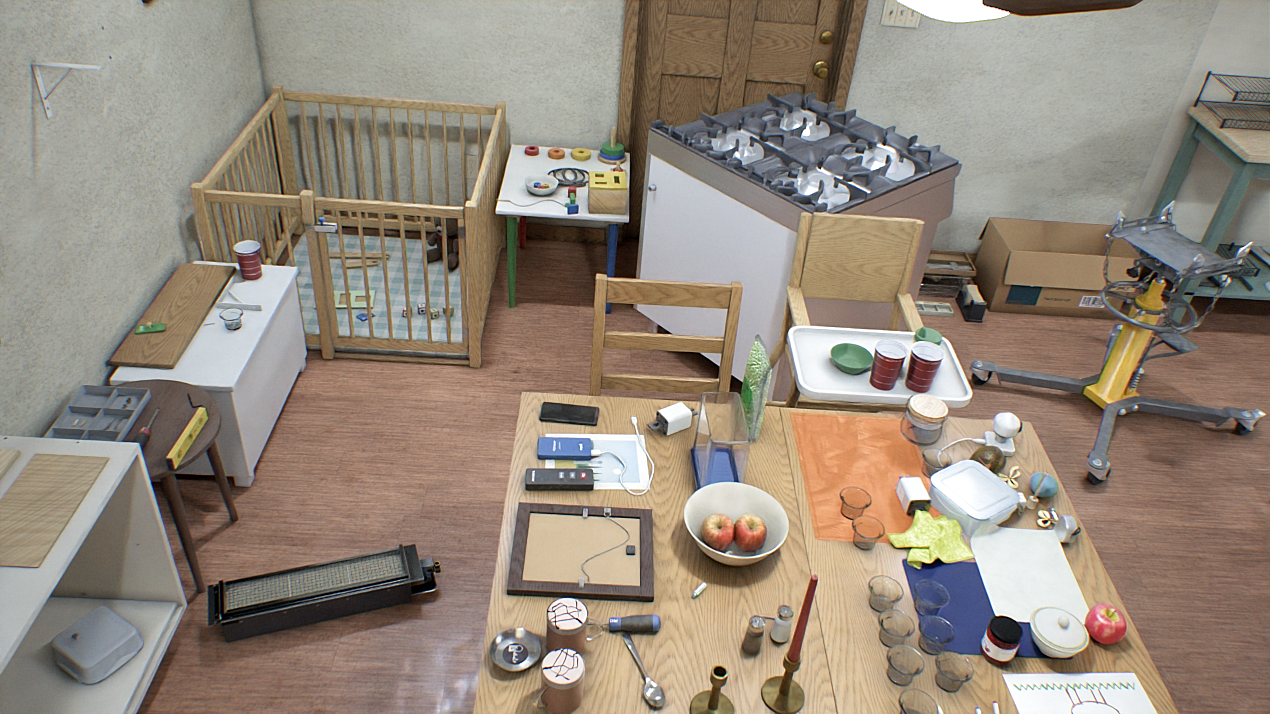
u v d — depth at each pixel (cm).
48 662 251.4
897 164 366.1
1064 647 195.0
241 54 403.3
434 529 318.8
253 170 424.8
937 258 467.5
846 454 247.3
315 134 445.2
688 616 202.3
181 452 265.2
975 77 429.5
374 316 408.5
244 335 322.7
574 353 403.1
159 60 330.5
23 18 253.3
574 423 248.9
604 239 476.0
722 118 381.6
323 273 367.0
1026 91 433.2
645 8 418.2
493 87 432.1
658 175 366.2
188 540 279.6
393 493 330.6
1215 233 416.4
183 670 270.1
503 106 425.8
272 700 264.6
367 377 380.2
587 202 404.2
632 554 212.9
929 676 194.8
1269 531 347.8
